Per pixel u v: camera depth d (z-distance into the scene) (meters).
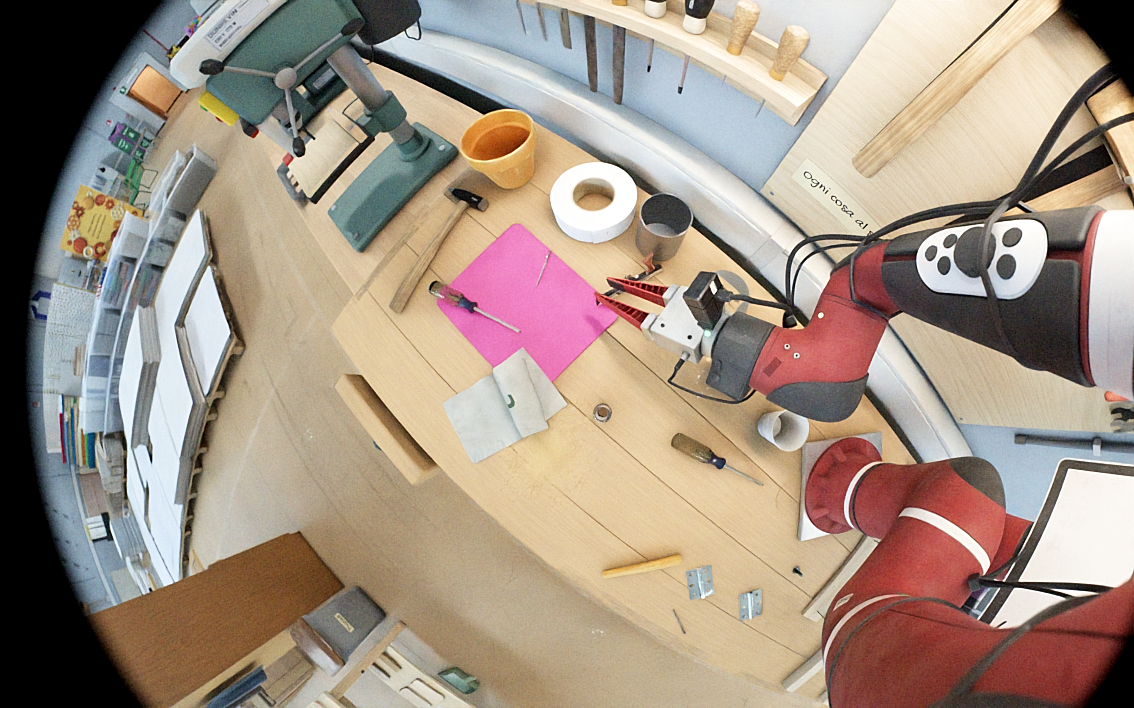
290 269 1.515
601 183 0.557
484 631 1.363
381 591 1.371
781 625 0.528
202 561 1.311
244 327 1.487
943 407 0.454
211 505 1.373
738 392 0.373
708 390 0.567
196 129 1.778
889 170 0.254
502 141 0.545
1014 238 0.078
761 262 0.550
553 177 0.597
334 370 1.467
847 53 0.182
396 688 1.104
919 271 0.162
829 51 0.194
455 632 1.359
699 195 0.519
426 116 0.724
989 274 0.099
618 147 0.549
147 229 1.130
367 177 0.672
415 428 0.560
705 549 0.545
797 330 0.336
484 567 1.396
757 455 0.558
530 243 0.582
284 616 0.857
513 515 0.549
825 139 0.290
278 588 0.956
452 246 0.586
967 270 0.112
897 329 0.438
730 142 0.425
